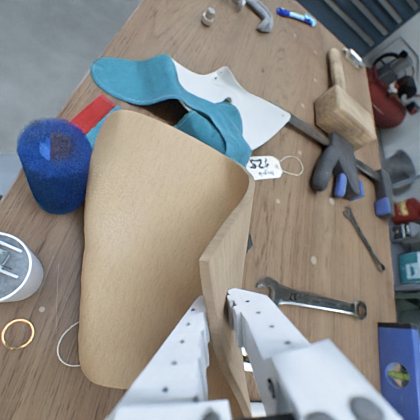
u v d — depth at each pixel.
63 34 1.093
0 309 0.179
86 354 0.175
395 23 1.464
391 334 0.368
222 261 0.107
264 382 0.074
